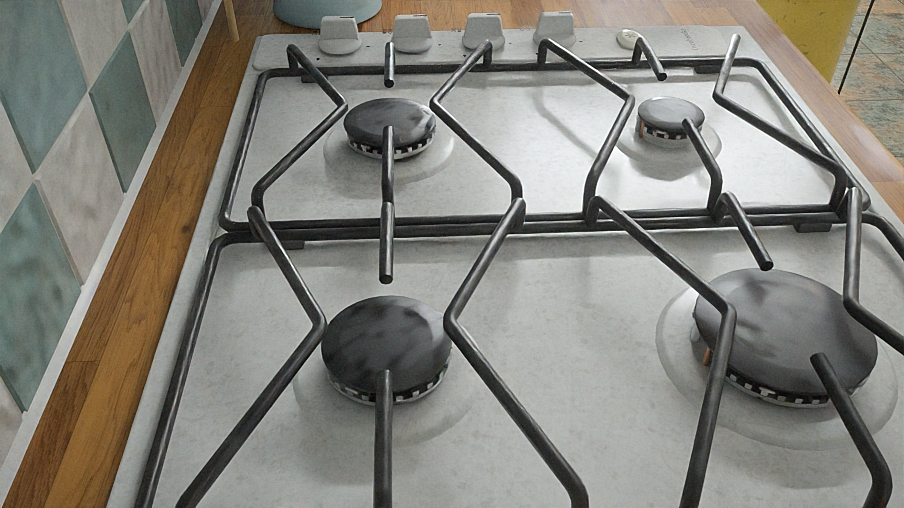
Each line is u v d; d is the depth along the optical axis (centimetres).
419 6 85.7
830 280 50.0
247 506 37.6
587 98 68.2
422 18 71.9
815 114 67.9
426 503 37.7
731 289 45.6
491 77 71.2
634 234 47.6
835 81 262.0
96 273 51.5
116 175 56.2
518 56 72.4
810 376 40.6
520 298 48.7
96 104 53.1
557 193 57.3
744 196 57.0
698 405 42.1
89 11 52.4
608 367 44.4
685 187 57.9
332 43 72.1
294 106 67.1
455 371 43.4
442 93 60.7
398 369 40.8
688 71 72.1
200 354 45.1
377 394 37.9
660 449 40.1
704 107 67.0
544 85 70.0
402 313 44.0
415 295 48.9
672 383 43.5
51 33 46.8
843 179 52.7
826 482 38.6
